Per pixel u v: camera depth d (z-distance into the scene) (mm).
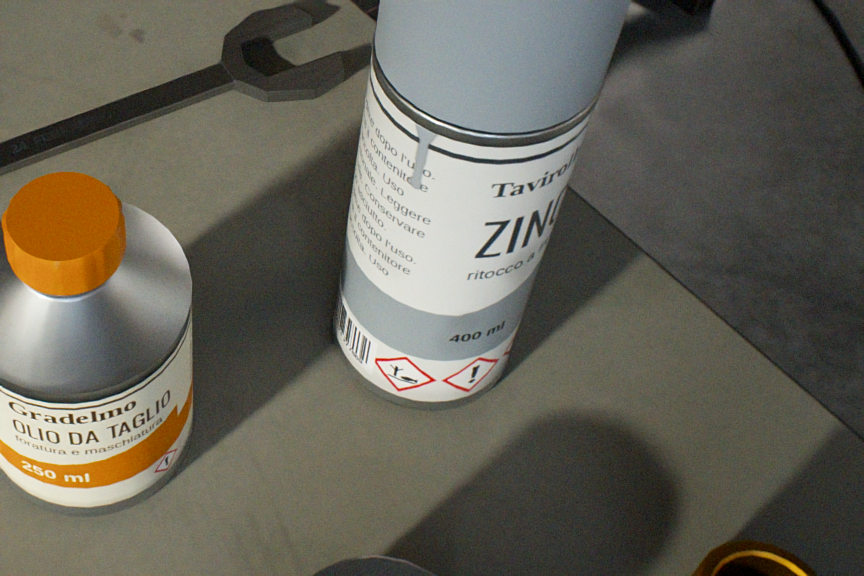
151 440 395
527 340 460
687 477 423
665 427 435
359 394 447
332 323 467
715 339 458
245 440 436
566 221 496
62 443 380
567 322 465
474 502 419
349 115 537
